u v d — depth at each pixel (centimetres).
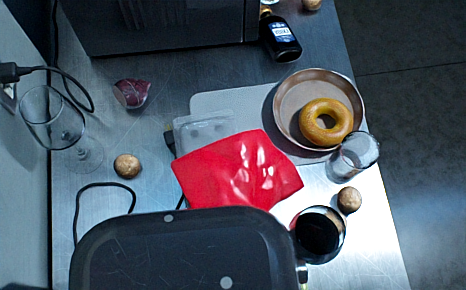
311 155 92.3
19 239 76.1
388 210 88.9
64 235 87.3
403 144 190.1
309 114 91.0
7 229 72.3
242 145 82.3
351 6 214.0
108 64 100.3
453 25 210.3
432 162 187.3
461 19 211.4
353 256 85.8
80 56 101.0
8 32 83.2
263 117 95.3
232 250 55.7
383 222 88.1
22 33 89.9
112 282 54.4
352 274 84.7
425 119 194.0
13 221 74.8
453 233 177.3
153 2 85.5
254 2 88.6
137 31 92.9
